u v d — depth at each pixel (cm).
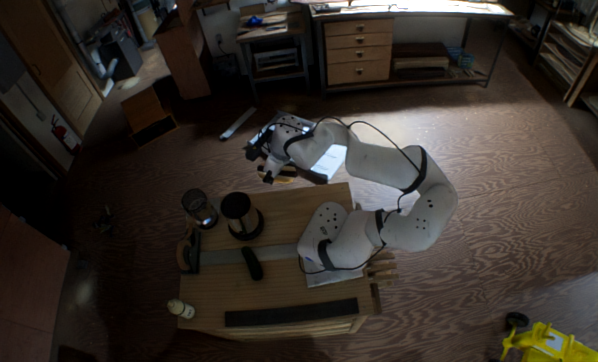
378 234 63.8
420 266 171.1
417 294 160.8
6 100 179.4
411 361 137.3
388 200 202.8
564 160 201.3
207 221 109.5
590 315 124.7
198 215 103.2
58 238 211.8
